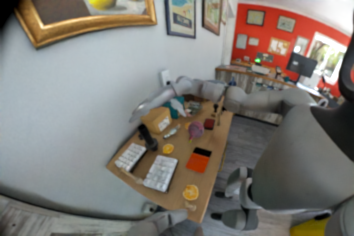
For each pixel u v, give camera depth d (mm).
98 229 235
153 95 252
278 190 155
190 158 348
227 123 507
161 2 265
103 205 305
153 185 259
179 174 315
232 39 2106
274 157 184
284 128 179
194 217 230
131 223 439
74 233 143
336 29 974
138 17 220
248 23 1849
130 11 184
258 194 239
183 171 324
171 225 131
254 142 1566
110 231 292
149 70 417
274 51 2169
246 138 1622
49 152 119
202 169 323
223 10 920
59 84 116
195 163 337
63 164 159
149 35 322
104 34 167
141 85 408
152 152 369
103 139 296
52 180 124
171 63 548
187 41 598
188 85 280
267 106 240
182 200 260
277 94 217
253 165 1278
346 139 71
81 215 187
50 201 108
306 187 100
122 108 351
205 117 536
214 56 1271
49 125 114
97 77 213
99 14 115
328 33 1157
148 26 291
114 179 368
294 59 1026
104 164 313
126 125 394
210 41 967
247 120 1975
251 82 1429
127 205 457
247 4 1488
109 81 259
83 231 173
